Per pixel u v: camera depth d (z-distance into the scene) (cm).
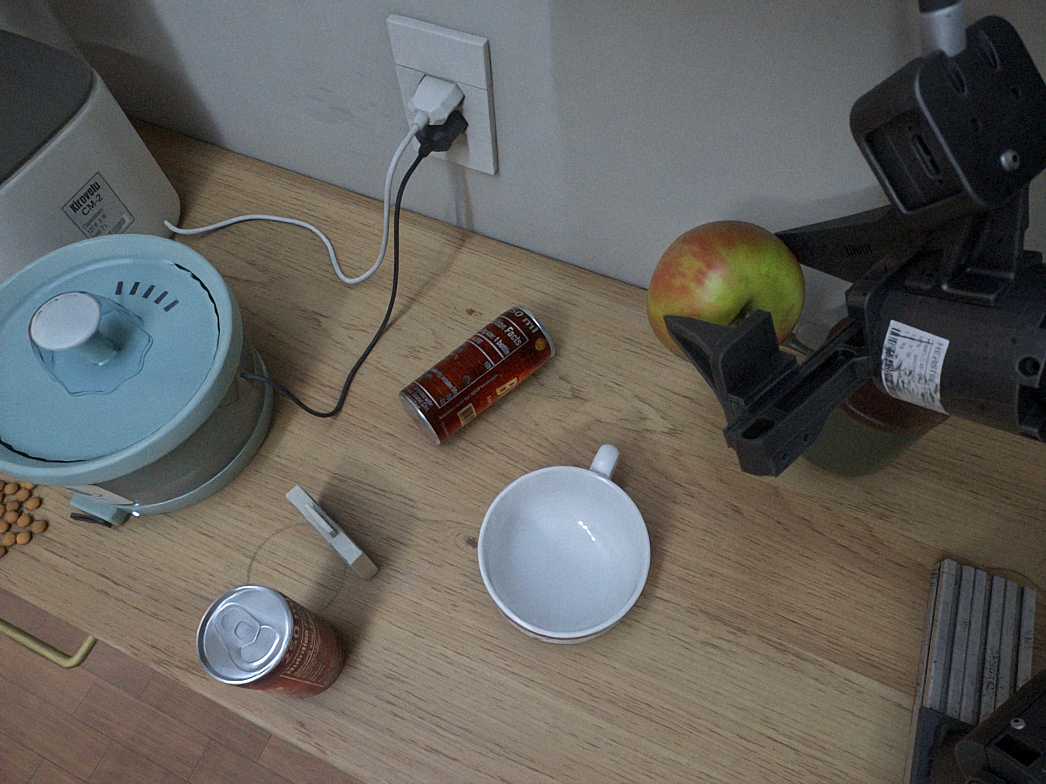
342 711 47.7
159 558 52.9
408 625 50.2
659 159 50.2
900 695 47.2
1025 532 52.0
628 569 49.5
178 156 72.1
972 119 19.8
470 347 54.7
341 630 50.1
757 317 25.7
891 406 45.9
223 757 118.1
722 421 56.8
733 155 47.2
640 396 58.1
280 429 57.6
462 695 48.0
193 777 116.9
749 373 26.0
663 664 48.5
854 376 26.1
